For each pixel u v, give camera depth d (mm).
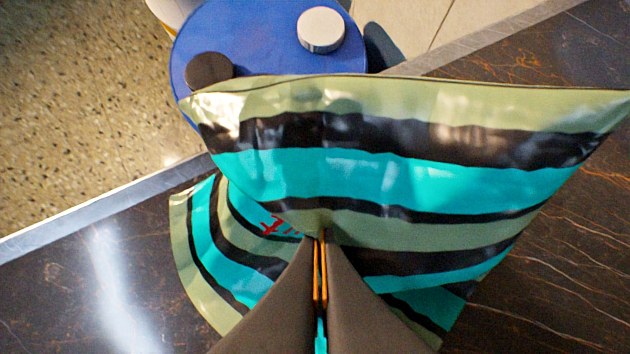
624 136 215
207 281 182
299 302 92
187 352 176
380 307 90
